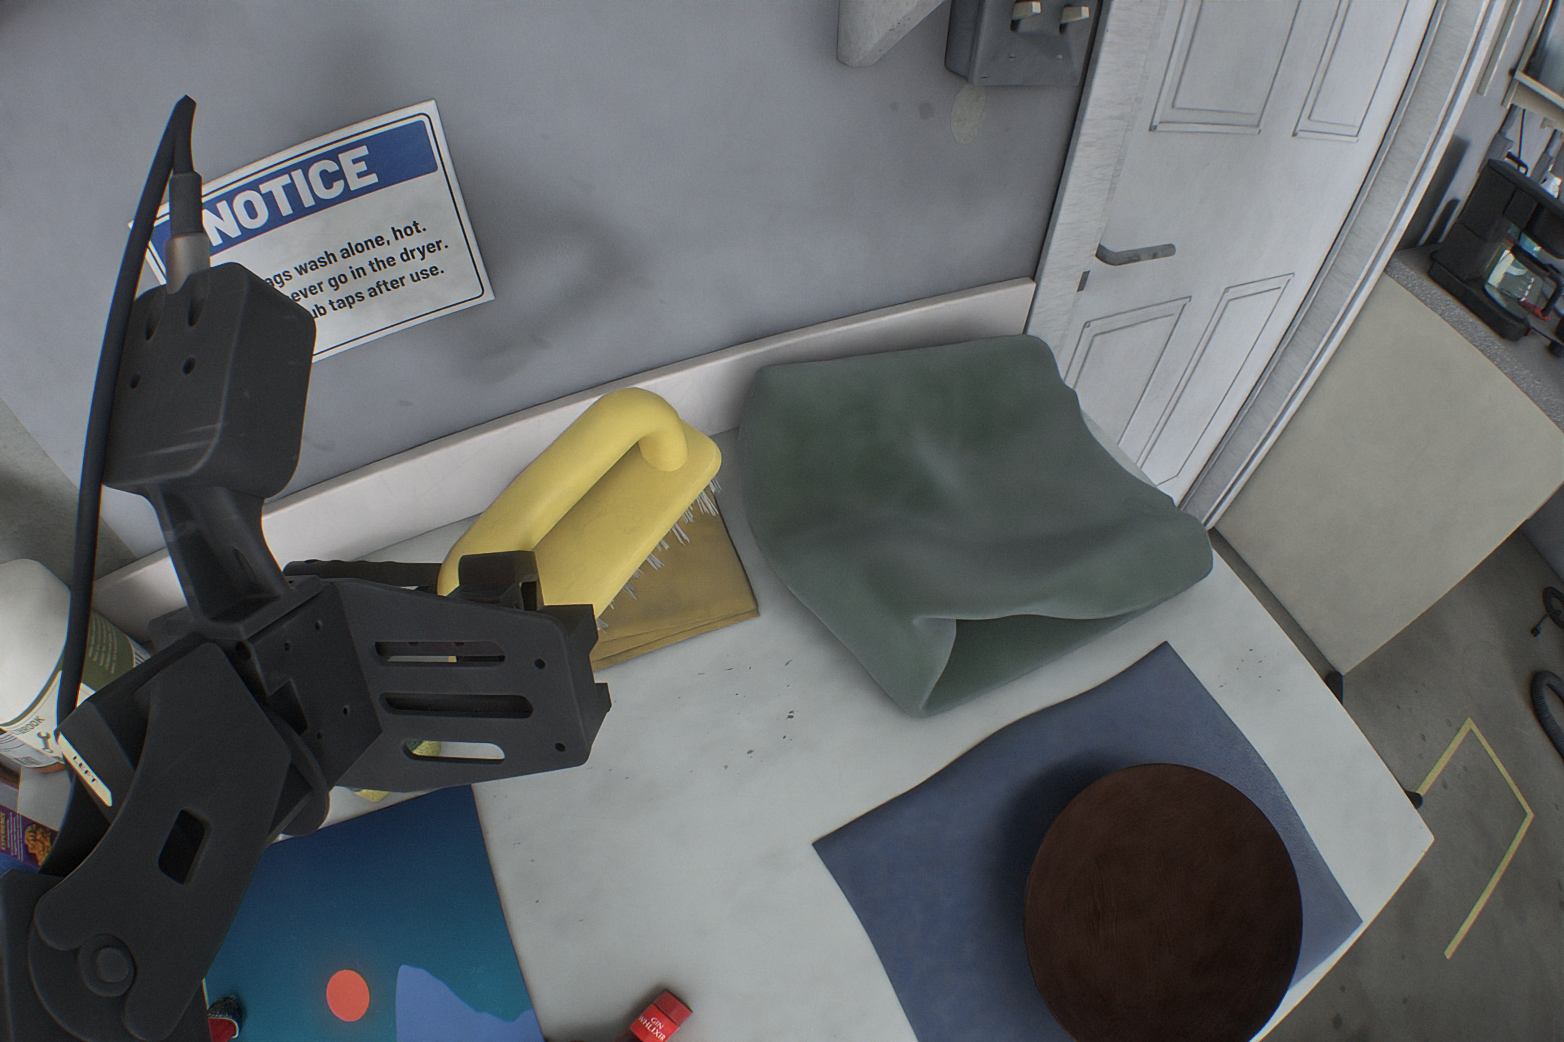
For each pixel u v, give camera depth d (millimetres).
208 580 109
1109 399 1026
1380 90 713
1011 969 316
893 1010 305
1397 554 1150
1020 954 322
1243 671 435
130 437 95
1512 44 626
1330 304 1064
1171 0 496
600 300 442
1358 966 931
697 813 375
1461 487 966
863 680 434
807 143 418
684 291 468
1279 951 276
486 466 481
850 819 375
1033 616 431
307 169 279
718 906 340
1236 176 742
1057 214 550
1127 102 474
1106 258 686
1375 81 686
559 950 318
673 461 291
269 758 101
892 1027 299
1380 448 1130
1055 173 527
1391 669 1375
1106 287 807
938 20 378
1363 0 552
